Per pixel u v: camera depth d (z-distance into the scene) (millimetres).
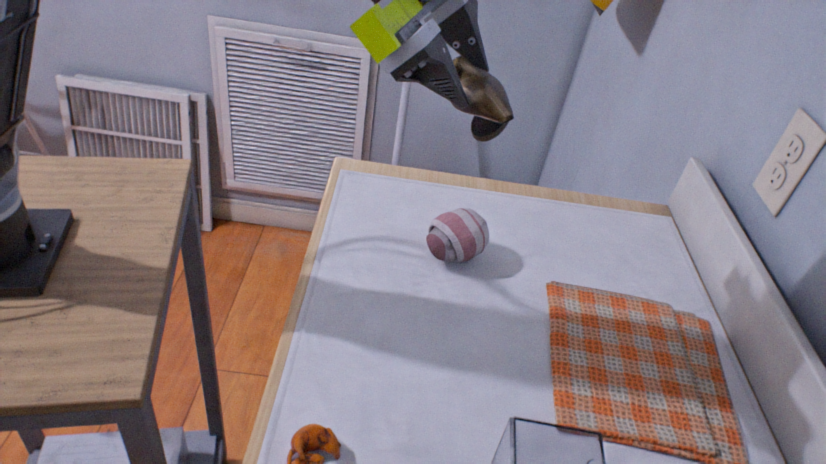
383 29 406
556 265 789
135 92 1801
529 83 1764
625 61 1326
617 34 1404
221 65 1755
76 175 838
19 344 614
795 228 692
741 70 852
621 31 1379
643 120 1179
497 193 901
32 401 567
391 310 685
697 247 832
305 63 1742
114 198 811
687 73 1019
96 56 1779
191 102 1847
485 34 1678
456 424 581
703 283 804
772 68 780
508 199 892
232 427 1518
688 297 776
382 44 412
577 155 1587
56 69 1812
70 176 834
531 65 1729
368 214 817
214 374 1198
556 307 708
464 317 693
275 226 2142
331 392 589
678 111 1032
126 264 721
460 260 734
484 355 653
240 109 1848
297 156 1953
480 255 783
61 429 1451
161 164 886
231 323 1776
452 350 652
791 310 679
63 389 582
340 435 554
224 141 1919
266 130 1895
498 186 917
